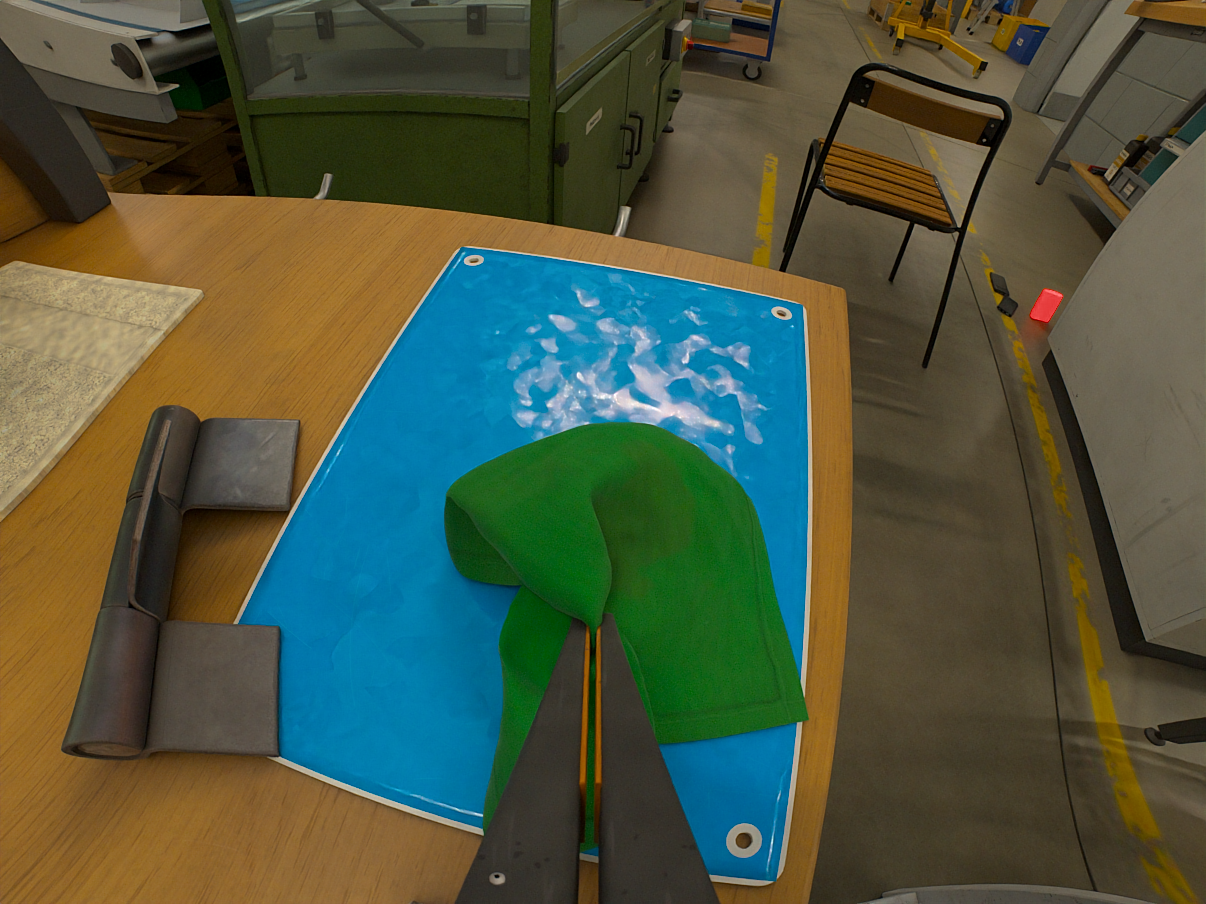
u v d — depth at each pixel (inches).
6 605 8.02
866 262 79.81
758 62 128.73
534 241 14.87
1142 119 111.18
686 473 8.25
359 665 8.08
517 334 12.48
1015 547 51.00
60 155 15.12
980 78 186.92
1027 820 35.34
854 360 65.99
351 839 6.61
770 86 132.04
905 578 48.83
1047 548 50.97
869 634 45.58
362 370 11.80
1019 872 33.23
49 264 14.69
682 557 8.15
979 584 48.46
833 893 33.07
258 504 9.34
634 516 8.08
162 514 8.40
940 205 56.86
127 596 7.06
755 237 81.15
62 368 11.50
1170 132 94.70
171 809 6.47
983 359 68.51
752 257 77.73
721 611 8.45
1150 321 47.36
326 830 6.64
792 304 13.65
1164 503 42.12
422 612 8.66
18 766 6.61
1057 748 38.62
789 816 7.01
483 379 11.63
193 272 14.11
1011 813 35.71
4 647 7.59
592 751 6.83
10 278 13.89
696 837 6.85
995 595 47.74
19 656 7.52
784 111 119.44
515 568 7.40
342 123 45.13
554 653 7.56
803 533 9.79
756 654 8.42
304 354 12.06
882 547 50.75
